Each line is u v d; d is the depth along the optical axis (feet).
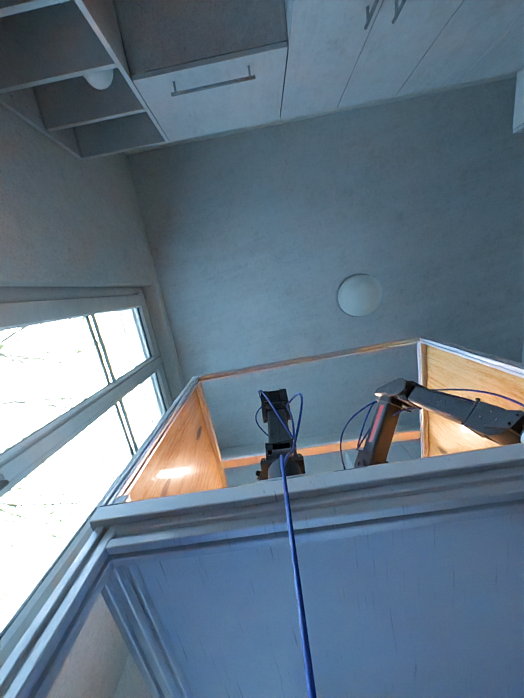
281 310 7.551
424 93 6.070
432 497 1.010
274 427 2.031
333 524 1.058
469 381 2.357
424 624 1.335
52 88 3.608
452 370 2.556
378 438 2.372
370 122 6.306
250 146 6.483
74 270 4.064
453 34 3.217
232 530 1.044
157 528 1.140
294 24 2.764
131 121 4.336
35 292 3.742
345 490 1.123
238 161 6.574
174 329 7.758
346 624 1.346
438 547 1.198
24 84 2.984
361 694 1.499
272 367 3.017
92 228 4.690
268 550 1.221
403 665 1.424
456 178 6.587
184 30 2.990
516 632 1.339
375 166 6.549
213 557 1.239
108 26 2.711
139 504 1.239
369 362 7.922
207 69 3.139
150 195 6.816
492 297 7.347
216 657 1.435
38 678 0.769
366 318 7.568
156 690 1.335
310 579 1.266
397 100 6.165
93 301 4.911
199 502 1.177
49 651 0.789
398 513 1.004
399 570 1.240
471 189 6.646
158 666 1.280
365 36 3.045
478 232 6.909
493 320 7.517
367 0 2.641
